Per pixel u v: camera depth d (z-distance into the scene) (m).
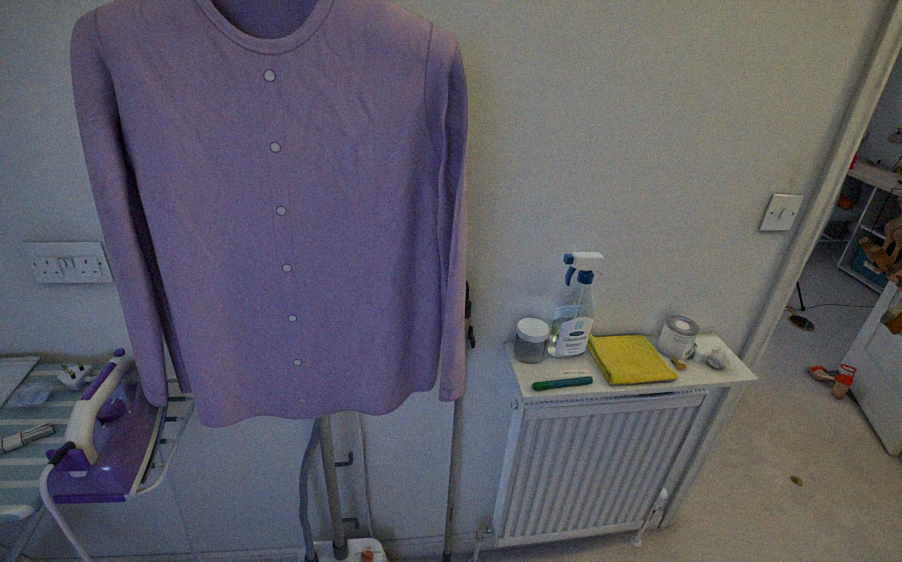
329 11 0.502
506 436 1.247
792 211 1.013
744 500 1.721
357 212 0.626
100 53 0.492
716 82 0.846
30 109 0.696
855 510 1.696
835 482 1.809
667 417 1.175
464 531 1.451
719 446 1.951
